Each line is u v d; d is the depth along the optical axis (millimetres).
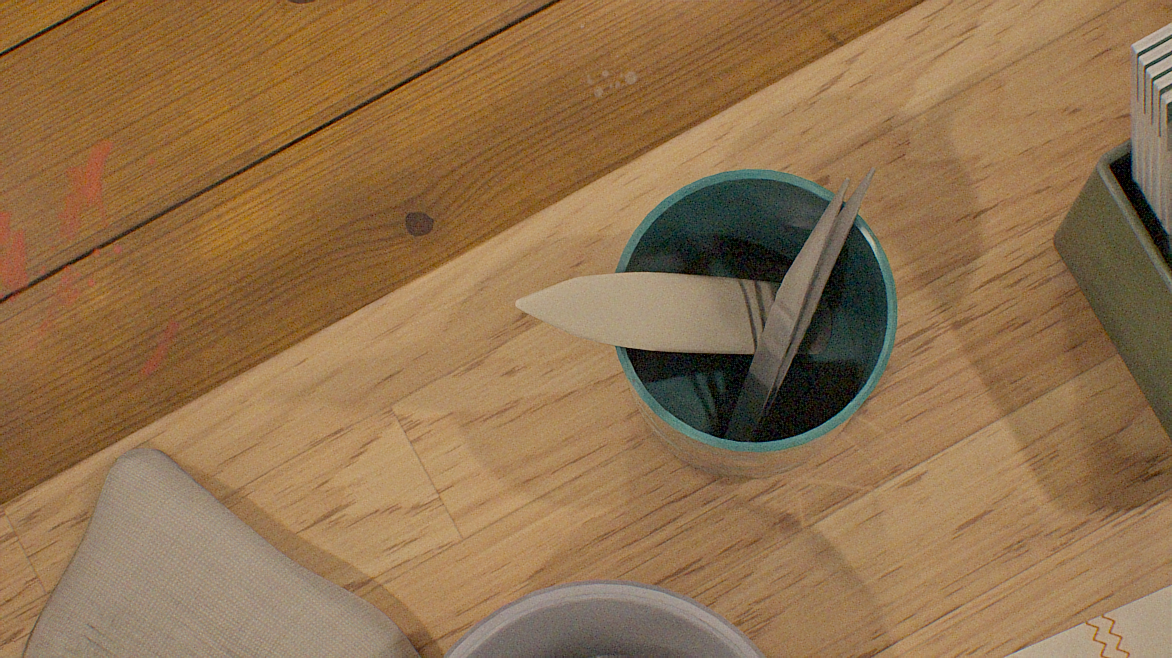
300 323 1779
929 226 881
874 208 883
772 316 822
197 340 1778
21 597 867
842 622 861
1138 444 868
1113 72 889
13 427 1771
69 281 1786
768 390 837
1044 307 876
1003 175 884
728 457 806
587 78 1802
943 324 876
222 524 850
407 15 1811
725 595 863
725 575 864
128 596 850
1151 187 787
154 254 1788
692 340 810
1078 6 893
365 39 1809
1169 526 864
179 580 850
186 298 1783
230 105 1804
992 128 886
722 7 1808
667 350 801
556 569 865
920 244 881
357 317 881
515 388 875
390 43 1809
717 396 869
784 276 875
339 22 1812
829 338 871
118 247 1789
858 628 860
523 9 1811
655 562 865
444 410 875
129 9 1816
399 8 1812
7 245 1791
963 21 893
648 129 1795
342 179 1794
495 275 882
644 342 792
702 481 869
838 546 865
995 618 860
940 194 883
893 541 865
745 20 1806
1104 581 861
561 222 884
